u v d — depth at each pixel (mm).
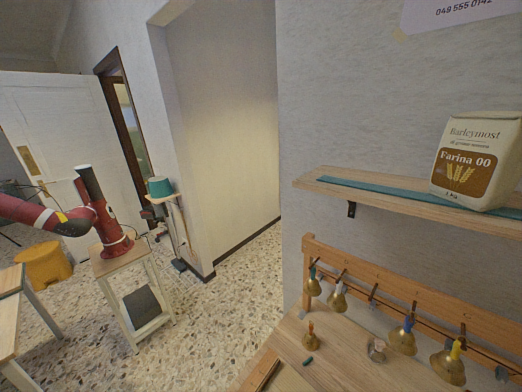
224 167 2056
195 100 1671
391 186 492
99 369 1398
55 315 1817
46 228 995
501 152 311
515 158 313
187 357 1429
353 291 693
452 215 357
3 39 2858
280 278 2027
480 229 338
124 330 1351
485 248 489
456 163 368
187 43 1525
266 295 1855
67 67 3209
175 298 1895
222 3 1660
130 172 2682
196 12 1524
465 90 427
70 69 3103
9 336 906
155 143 1724
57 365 1440
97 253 1368
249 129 2199
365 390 638
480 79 409
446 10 409
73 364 1439
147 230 2974
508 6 359
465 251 518
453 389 625
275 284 1962
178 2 1010
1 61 3371
